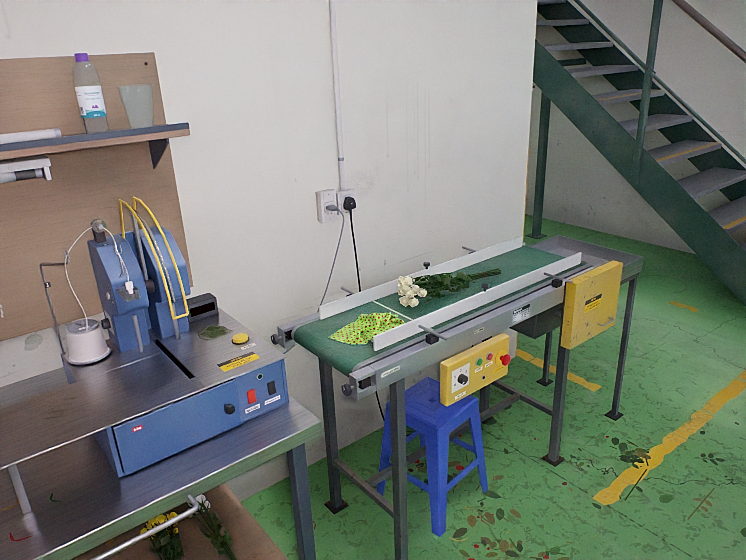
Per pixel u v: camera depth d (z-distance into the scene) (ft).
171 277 4.926
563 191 18.448
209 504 6.676
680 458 8.297
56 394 4.473
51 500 4.051
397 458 6.065
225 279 6.773
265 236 6.949
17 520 3.900
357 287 8.088
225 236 6.623
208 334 5.310
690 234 12.597
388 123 7.639
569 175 18.127
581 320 7.332
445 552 6.937
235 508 6.750
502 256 8.104
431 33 7.676
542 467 8.232
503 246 8.115
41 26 5.002
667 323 12.103
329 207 7.163
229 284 6.824
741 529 7.089
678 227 12.761
